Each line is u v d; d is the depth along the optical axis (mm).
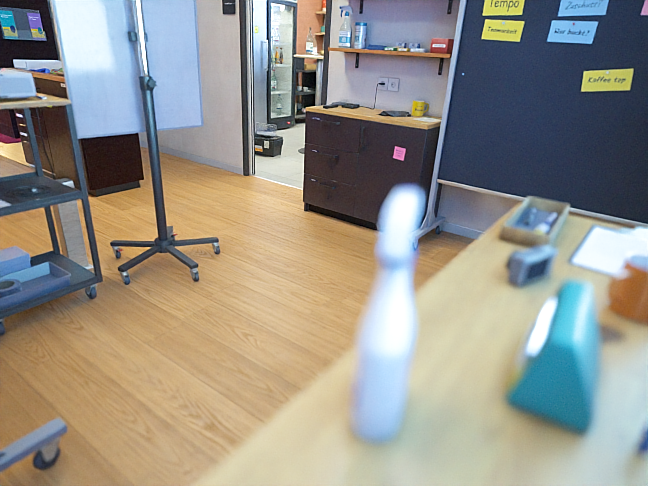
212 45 4125
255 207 3559
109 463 1369
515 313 767
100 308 2137
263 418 1562
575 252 1017
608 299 763
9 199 1867
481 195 3055
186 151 4835
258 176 4391
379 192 3046
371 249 2927
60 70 3476
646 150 2172
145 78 2168
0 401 1574
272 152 5137
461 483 458
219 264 2620
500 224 1170
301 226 3236
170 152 5002
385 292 454
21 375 1697
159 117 2368
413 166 2836
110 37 2073
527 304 797
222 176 4325
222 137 4426
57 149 3615
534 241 1023
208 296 2286
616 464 490
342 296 2355
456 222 3224
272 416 1572
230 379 1733
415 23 2966
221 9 3928
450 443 504
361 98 3375
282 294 2342
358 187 3136
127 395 1629
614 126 2219
